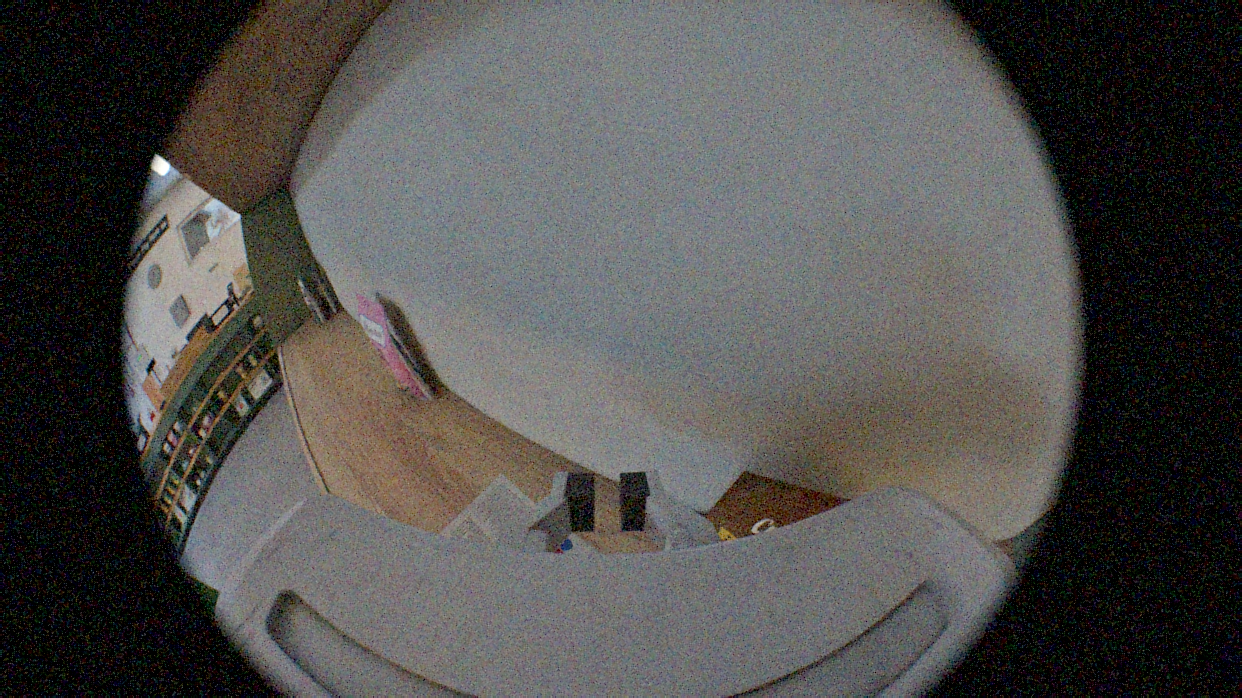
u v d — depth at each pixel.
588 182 0.094
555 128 0.084
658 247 0.099
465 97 0.086
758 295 0.091
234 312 0.849
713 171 0.073
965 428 0.054
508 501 0.255
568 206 0.105
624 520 0.084
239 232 1.196
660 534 0.076
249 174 0.123
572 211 0.105
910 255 0.051
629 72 0.062
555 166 0.095
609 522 0.240
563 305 0.142
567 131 0.084
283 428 1.115
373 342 0.300
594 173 0.091
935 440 0.071
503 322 0.179
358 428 0.308
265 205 0.312
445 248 0.160
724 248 0.087
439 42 0.066
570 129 0.083
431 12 0.053
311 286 0.553
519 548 0.057
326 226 0.289
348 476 0.247
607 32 0.053
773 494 0.097
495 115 0.088
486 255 0.146
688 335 0.118
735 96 0.054
